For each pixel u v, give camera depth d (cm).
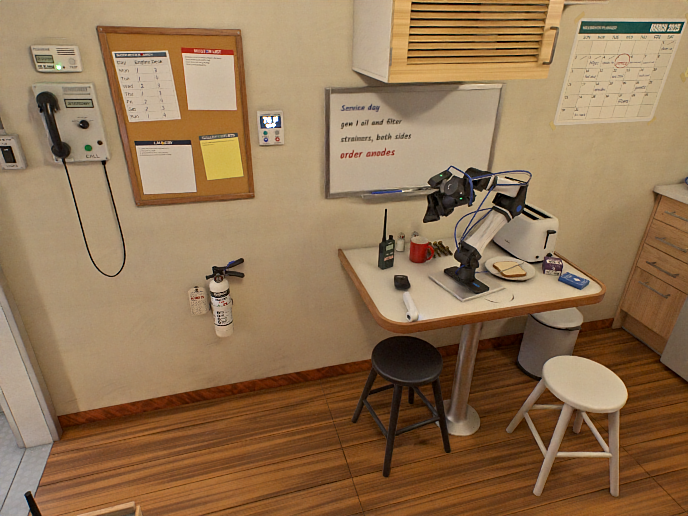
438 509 179.8
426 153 198.6
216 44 158.4
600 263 260.2
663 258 248.7
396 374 180.3
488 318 167.8
